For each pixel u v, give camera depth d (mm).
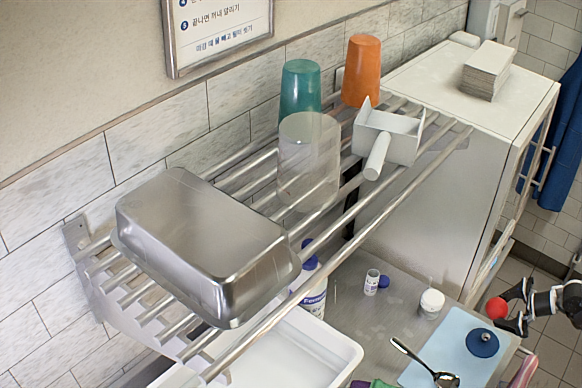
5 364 687
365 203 789
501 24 1692
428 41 1431
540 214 2354
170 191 698
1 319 653
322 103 1033
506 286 2406
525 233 2472
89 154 680
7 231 612
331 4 978
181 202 680
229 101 871
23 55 530
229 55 821
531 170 1437
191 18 707
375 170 750
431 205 1243
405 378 1091
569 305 951
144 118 735
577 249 2276
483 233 1171
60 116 615
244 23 800
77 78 611
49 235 677
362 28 1108
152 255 652
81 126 650
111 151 711
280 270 647
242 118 919
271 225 647
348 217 762
